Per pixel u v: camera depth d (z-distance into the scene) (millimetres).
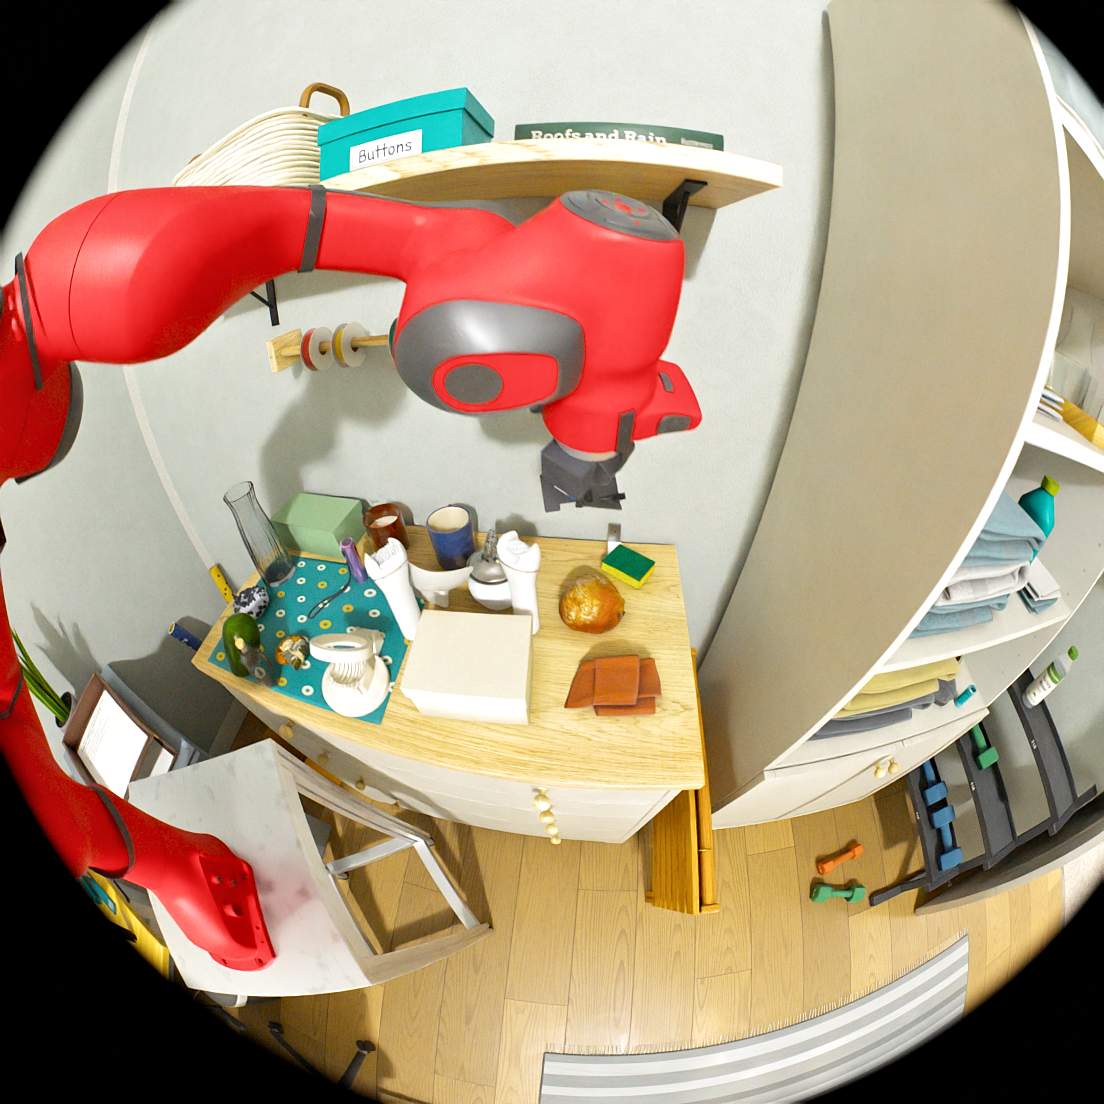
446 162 251
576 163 263
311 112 238
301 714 407
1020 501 365
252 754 342
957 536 239
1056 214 75
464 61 315
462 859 814
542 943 599
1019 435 171
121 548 574
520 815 641
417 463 714
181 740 402
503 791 501
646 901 712
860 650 362
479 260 177
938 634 363
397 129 261
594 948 592
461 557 667
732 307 526
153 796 190
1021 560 297
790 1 196
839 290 425
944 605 339
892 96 188
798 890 679
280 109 200
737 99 339
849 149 313
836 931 498
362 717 428
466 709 430
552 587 665
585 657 550
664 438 658
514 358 191
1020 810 349
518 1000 409
